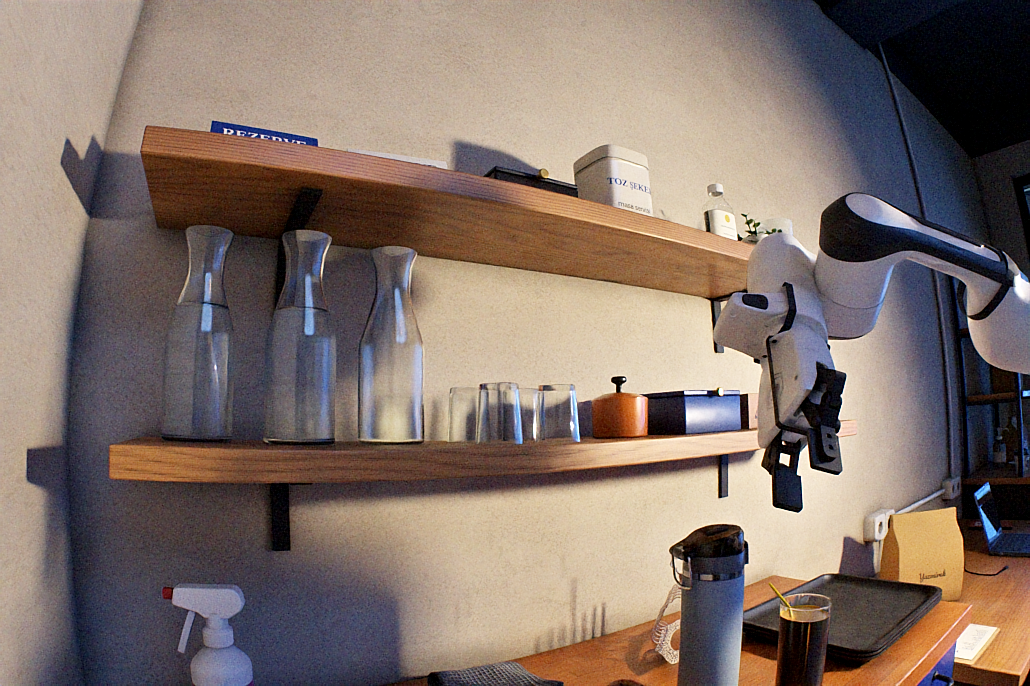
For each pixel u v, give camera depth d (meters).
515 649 0.836
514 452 0.614
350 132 0.827
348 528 0.745
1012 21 1.922
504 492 0.868
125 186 0.656
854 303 0.558
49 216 0.462
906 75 2.373
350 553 0.741
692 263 0.894
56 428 0.530
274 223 0.688
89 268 0.623
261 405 0.715
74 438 0.588
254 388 0.713
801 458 1.272
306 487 0.727
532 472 0.621
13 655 0.332
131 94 0.668
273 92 0.774
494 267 0.915
